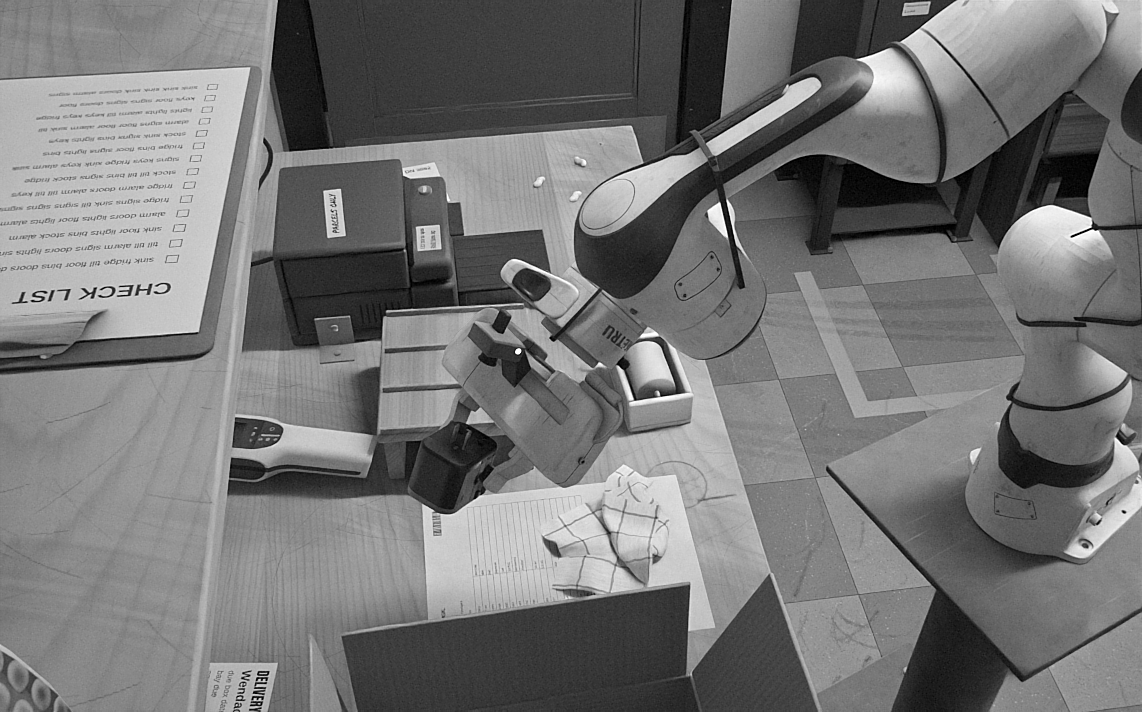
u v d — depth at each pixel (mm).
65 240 727
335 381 1472
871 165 876
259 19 941
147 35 922
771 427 2630
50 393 637
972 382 2735
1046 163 3049
